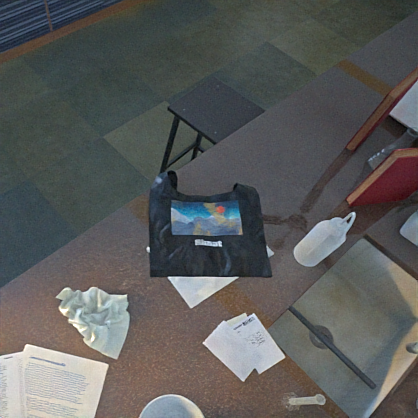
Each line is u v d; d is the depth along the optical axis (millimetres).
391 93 906
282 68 2651
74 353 778
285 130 1113
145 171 2154
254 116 1532
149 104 2416
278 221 958
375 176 881
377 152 1089
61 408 727
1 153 2167
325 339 912
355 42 2837
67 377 755
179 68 2599
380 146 1100
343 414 748
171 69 2590
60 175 2112
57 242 1910
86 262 878
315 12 3002
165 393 750
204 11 2937
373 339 1046
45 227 1948
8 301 824
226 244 913
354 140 1051
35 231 1934
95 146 2226
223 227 927
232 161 1046
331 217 972
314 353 1022
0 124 2273
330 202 995
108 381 756
